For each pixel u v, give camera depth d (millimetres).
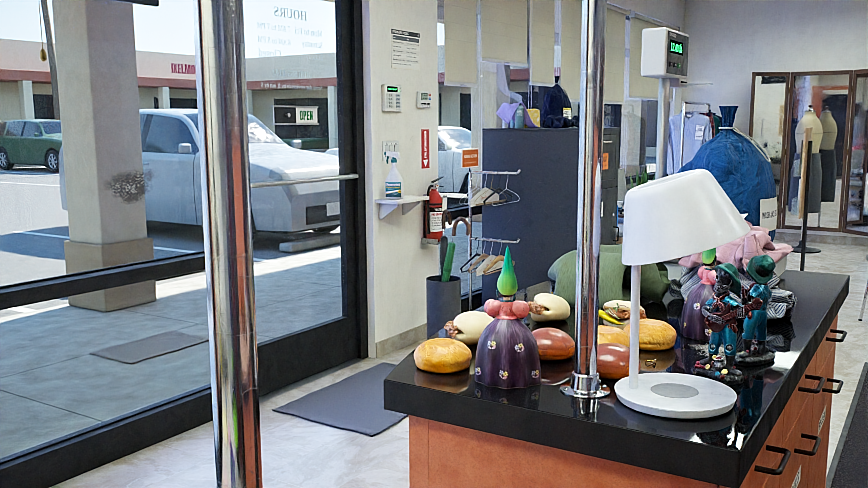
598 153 1270
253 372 650
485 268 5073
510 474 1371
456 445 1423
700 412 1200
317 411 3799
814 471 2132
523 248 5448
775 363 1488
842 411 3779
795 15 8855
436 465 1453
